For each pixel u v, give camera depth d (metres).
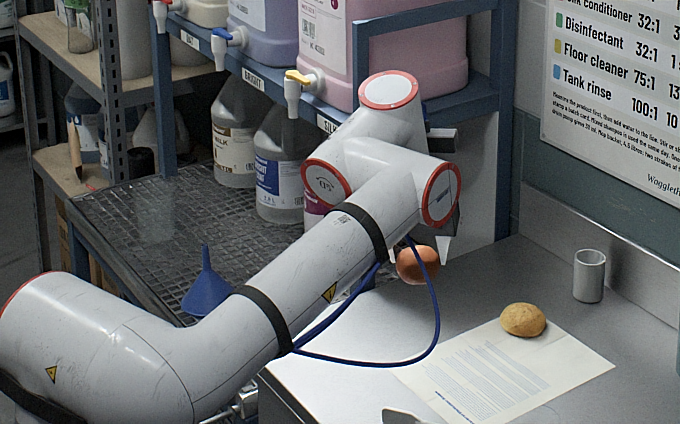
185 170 2.678
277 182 2.386
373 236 1.194
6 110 4.472
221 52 2.153
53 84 4.560
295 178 2.386
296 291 1.109
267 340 1.069
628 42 1.794
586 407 1.611
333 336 1.775
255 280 1.114
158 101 2.587
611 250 1.899
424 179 1.261
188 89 2.706
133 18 2.639
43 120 4.473
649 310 1.847
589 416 1.591
